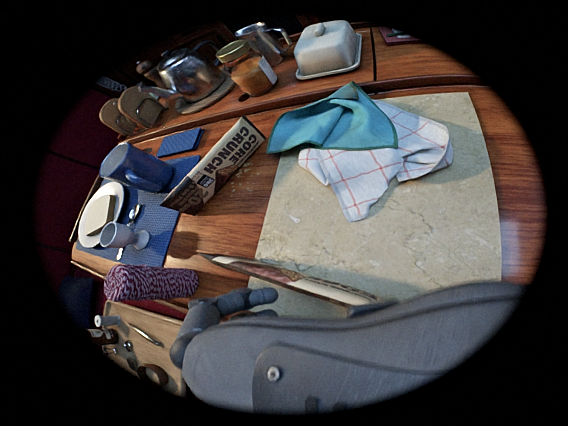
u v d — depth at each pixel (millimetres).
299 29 1127
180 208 307
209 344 50
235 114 381
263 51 382
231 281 265
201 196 314
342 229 231
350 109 276
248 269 192
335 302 154
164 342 529
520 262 158
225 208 315
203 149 393
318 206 253
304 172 279
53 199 959
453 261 179
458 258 179
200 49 1368
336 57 302
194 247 310
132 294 205
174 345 59
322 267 224
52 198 954
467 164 204
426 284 181
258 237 273
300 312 215
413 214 208
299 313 215
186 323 74
